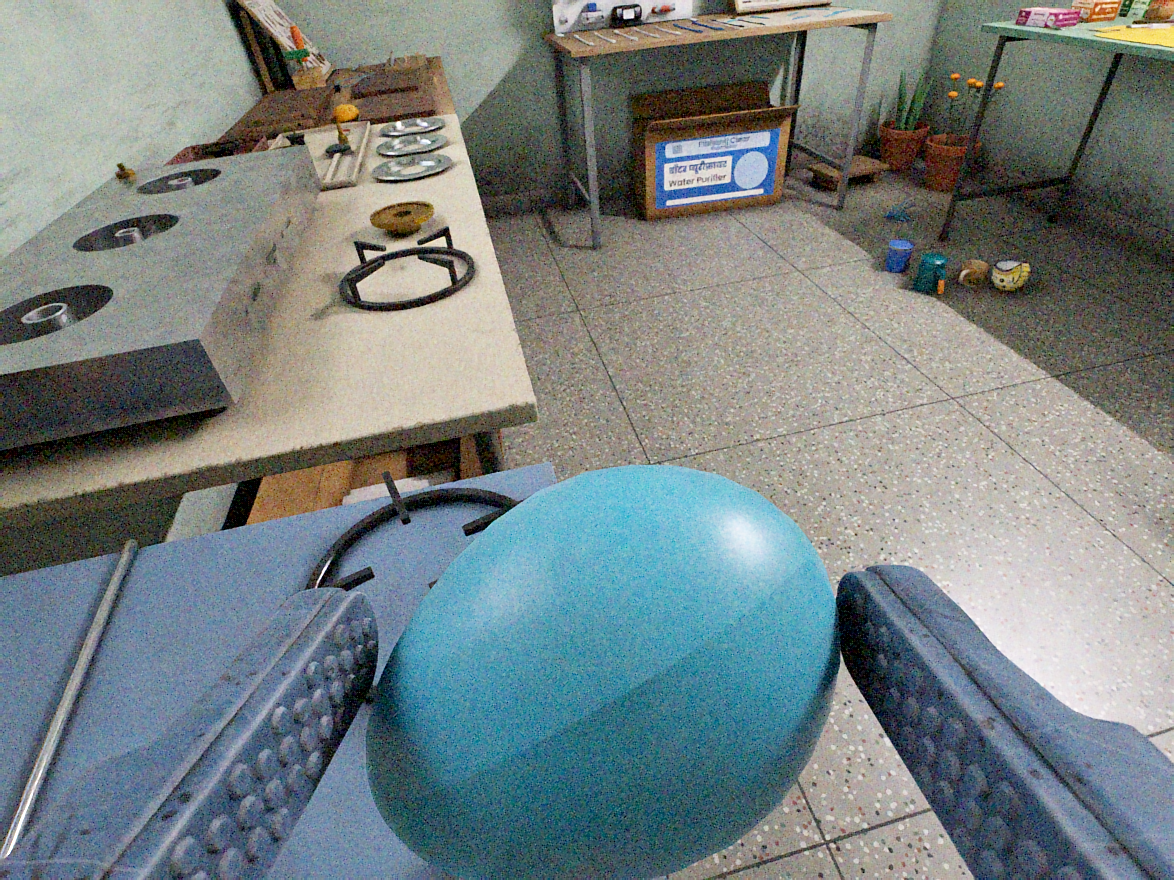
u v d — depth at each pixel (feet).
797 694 0.242
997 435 5.119
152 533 3.360
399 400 1.816
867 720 3.402
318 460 1.714
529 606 0.243
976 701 0.200
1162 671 3.466
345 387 1.895
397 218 2.845
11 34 2.994
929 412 5.419
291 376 1.971
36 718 1.143
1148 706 3.324
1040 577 4.021
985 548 4.239
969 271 7.006
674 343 6.642
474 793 0.237
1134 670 3.486
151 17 4.600
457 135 4.350
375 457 5.507
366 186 3.552
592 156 7.970
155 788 0.179
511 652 0.237
